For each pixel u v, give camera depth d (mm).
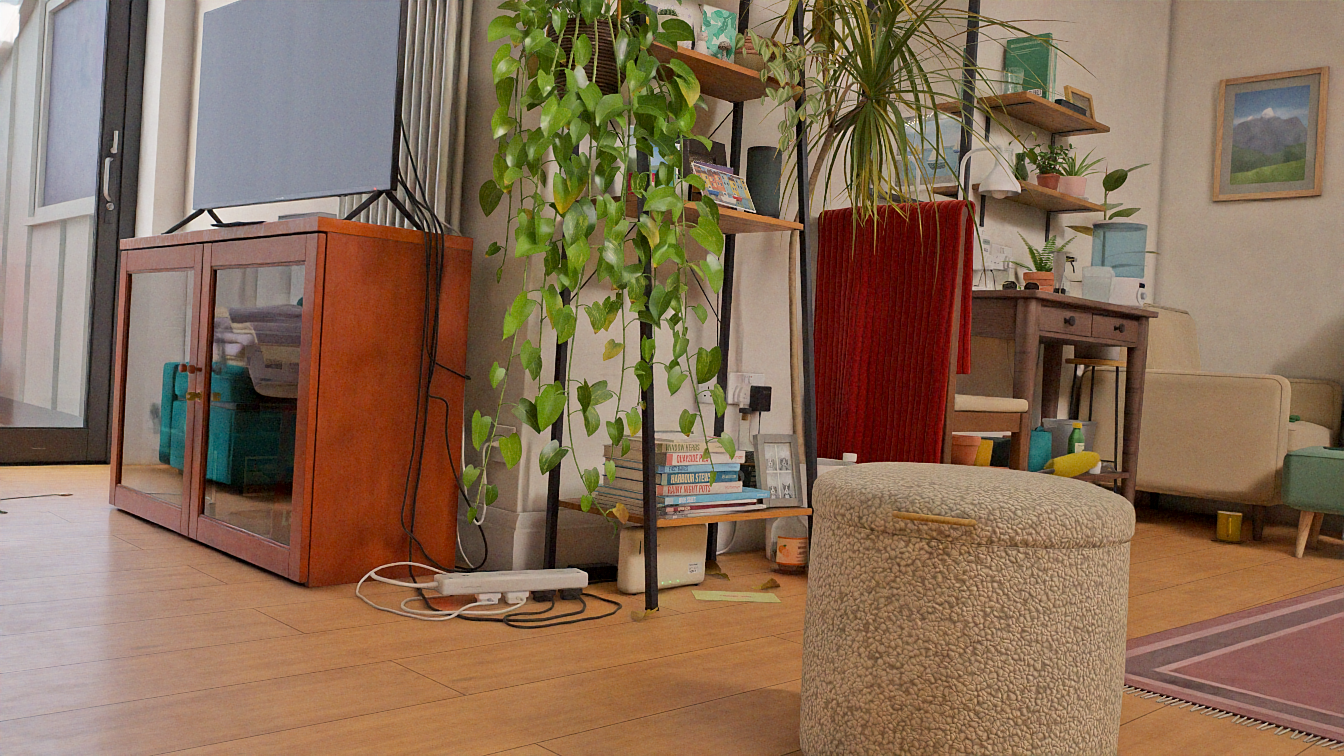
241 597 2194
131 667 1693
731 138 2910
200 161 3098
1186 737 1657
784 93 2662
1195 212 4841
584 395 2213
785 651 2032
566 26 2311
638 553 2430
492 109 2708
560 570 2371
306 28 2743
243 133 2939
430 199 2741
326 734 1458
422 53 2804
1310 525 3608
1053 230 4288
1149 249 4907
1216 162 4760
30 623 1904
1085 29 4389
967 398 2994
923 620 1276
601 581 2552
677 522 2361
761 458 2634
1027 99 3759
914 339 2977
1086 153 4446
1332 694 1925
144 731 1425
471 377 2735
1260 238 4645
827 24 2736
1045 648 1258
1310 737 1680
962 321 2950
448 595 2309
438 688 1686
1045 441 3623
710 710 1659
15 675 1617
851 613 1339
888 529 1303
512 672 1795
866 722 1315
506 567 2574
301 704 1572
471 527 2682
